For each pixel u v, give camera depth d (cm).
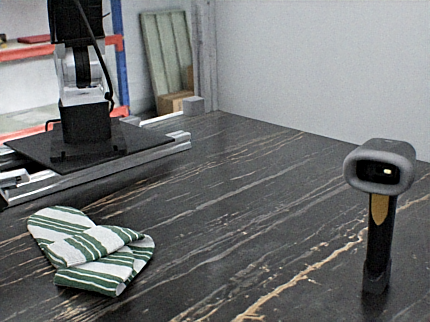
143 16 439.2
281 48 110.0
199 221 74.7
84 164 86.8
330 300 56.6
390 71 93.4
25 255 67.5
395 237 68.6
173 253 66.8
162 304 56.9
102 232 68.2
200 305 56.6
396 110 94.6
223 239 69.7
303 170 91.1
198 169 93.2
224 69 124.0
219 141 107.0
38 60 395.4
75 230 72.0
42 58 397.2
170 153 100.4
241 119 121.1
